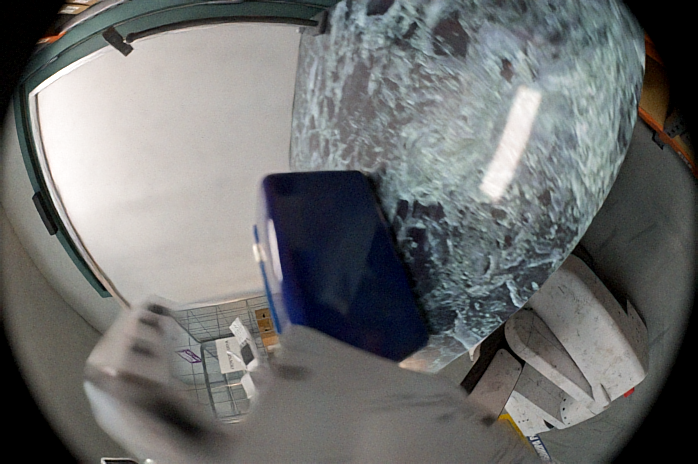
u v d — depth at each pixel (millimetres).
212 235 804
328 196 269
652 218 183
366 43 253
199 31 357
